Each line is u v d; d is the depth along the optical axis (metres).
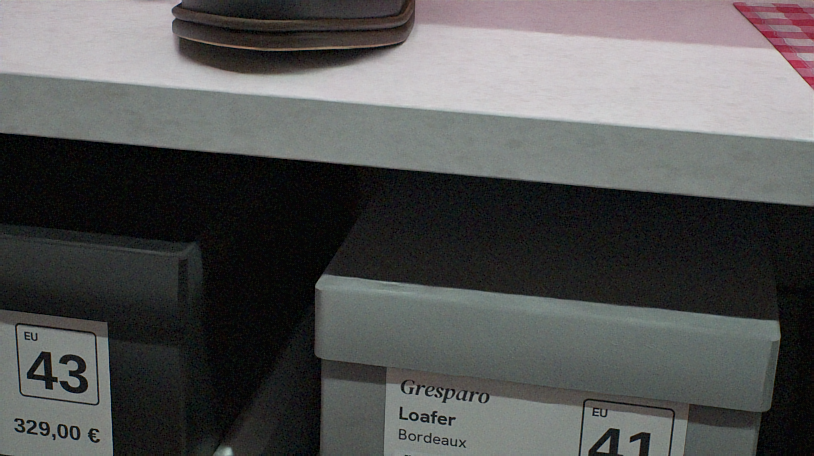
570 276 0.647
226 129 0.603
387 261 0.655
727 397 0.608
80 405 0.666
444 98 0.596
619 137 0.575
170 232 0.652
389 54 0.658
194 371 0.665
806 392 0.905
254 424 0.761
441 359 0.628
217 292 0.676
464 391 0.634
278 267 0.795
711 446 0.621
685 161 0.574
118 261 0.633
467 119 0.583
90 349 0.655
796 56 0.676
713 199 0.746
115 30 0.681
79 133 0.615
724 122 0.578
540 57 0.662
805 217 0.934
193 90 0.599
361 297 0.624
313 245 0.871
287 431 0.855
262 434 0.780
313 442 0.935
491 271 0.649
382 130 0.591
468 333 0.621
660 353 0.607
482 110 0.582
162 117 0.606
